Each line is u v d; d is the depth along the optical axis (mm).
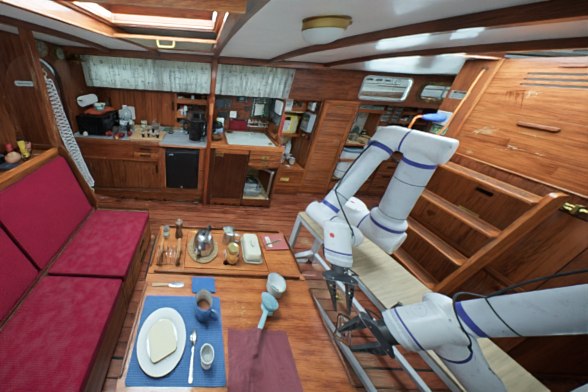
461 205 1255
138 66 2112
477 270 1075
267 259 1042
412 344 566
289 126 2758
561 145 925
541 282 950
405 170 889
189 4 349
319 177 2727
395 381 1116
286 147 3012
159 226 2076
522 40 699
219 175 2282
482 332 569
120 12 779
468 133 1249
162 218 2187
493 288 1101
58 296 1050
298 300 863
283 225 2203
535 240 974
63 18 560
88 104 2179
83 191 1651
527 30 566
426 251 1430
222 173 2270
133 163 2279
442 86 2203
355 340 1279
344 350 1135
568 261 885
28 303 1018
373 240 1080
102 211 1677
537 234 970
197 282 899
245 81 2202
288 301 857
